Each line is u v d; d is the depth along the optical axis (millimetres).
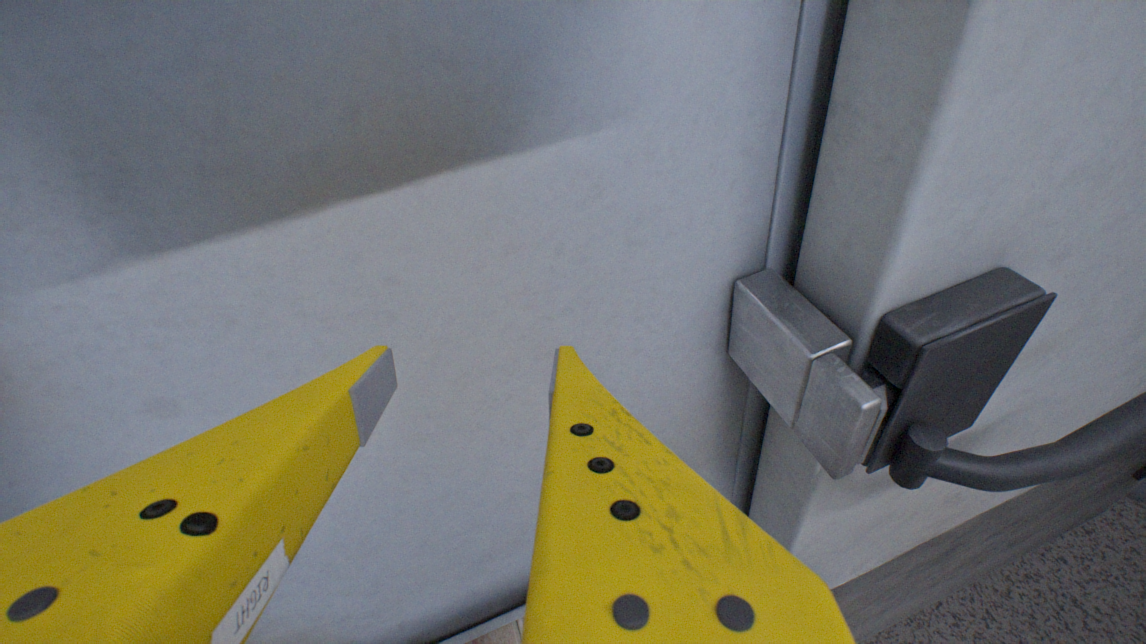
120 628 62
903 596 936
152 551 71
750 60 280
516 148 264
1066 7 215
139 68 194
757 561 69
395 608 505
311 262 263
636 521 76
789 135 315
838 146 291
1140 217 356
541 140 266
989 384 351
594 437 97
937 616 1126
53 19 178
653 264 346
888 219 275
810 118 313
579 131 270
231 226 239
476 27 224
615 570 68
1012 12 207
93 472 293
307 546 400
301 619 459
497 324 331
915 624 1121
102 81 192
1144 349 544
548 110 258
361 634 513
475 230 284
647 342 393
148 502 81
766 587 65
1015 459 331
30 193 205
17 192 204
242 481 86
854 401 293
